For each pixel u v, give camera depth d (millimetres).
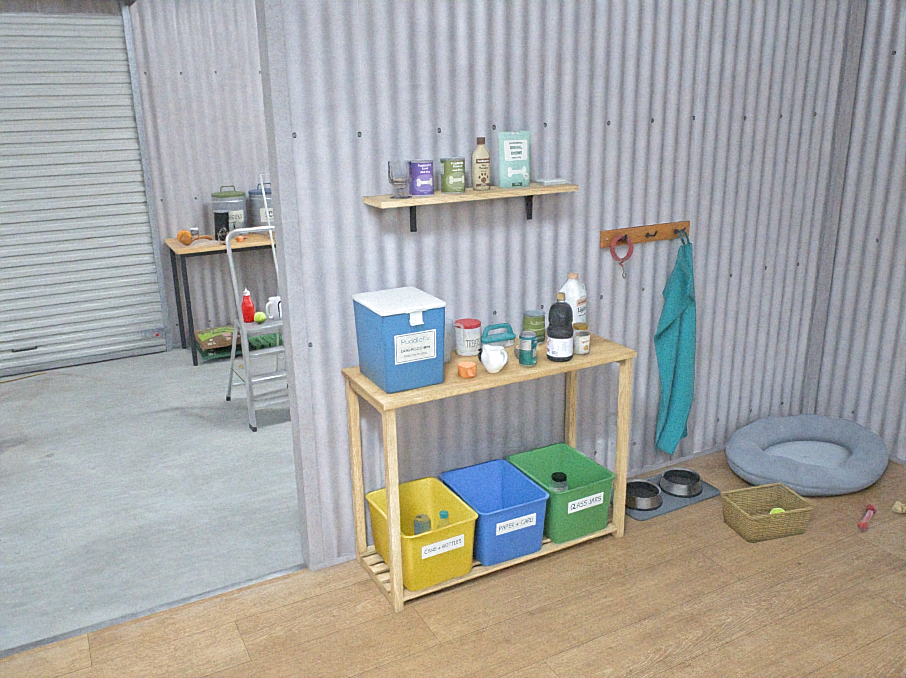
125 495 3639
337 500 3021
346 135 2665
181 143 5422
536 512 2977
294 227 2655
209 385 4992
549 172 3087
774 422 3891
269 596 2890
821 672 2466
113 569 3072
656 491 3530
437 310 2607
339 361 2868
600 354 2962
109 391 4923
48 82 4924
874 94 3632
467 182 2923
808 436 3908
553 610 2783
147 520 3422
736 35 3341
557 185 2944
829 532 3232
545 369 2815
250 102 5574
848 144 3781
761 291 3827
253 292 5920
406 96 2729
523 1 2839
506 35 2844
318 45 2546
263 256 5895
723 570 2993
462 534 2841
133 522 3408
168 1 5159
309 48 2546
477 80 2851
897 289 3690
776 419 3913
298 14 2488
